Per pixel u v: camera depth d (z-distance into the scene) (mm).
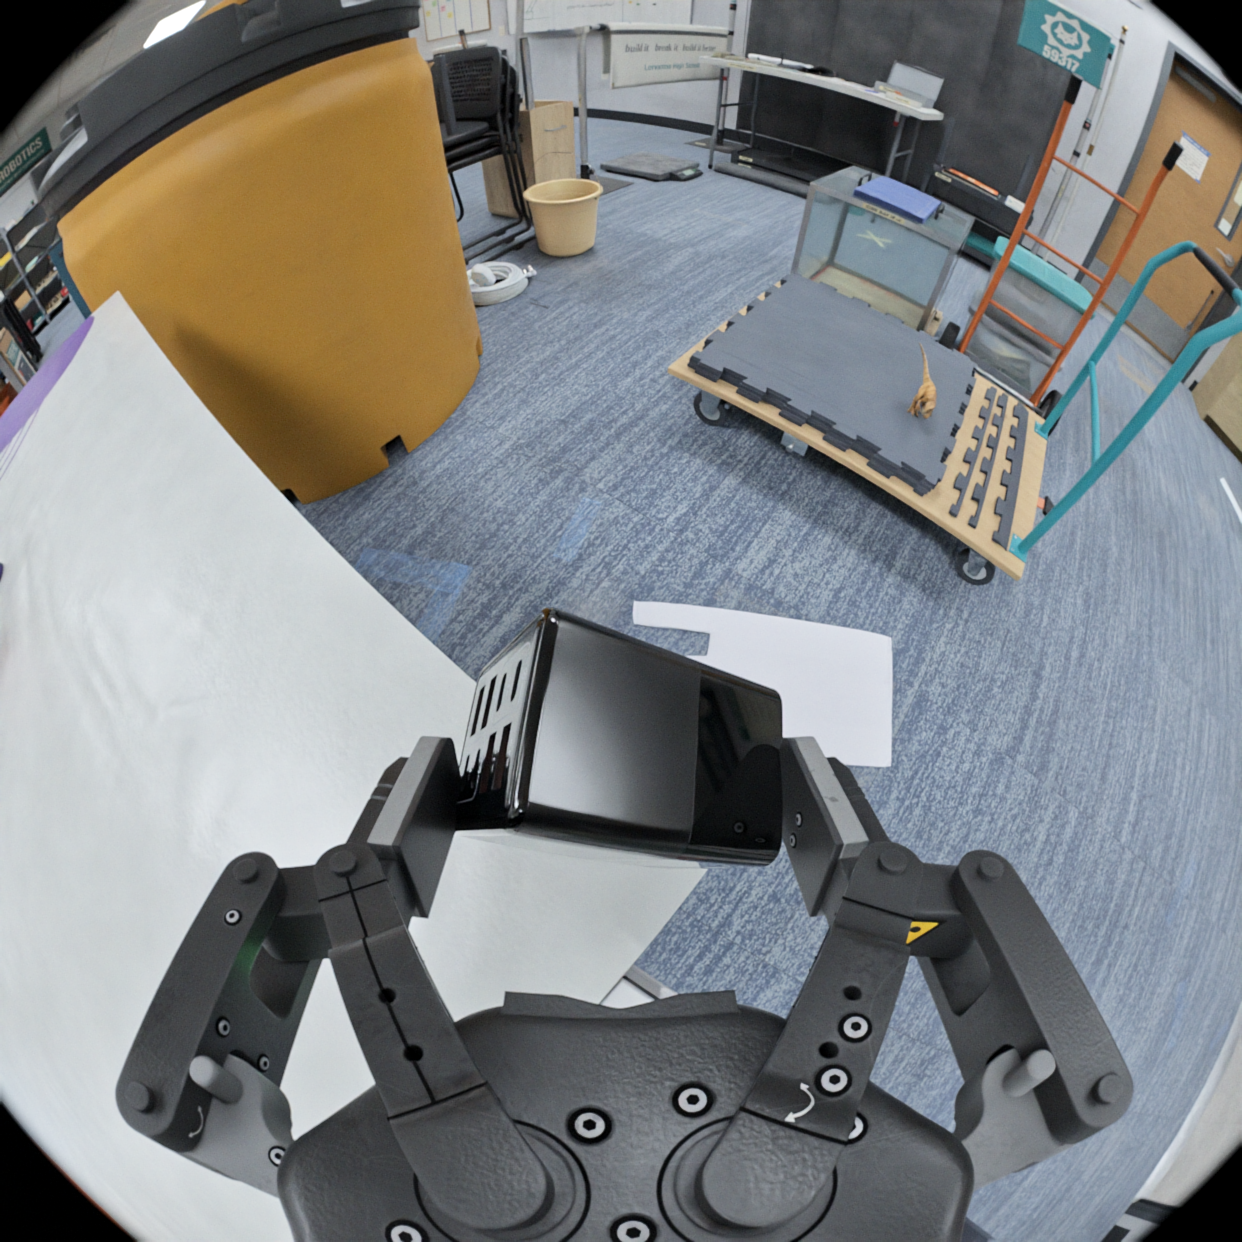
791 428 1065
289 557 214
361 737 180
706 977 762
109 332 368
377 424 1094
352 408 1011
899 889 71
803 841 99
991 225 2001
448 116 1127
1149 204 558
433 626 1032
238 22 201
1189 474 1420
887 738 947
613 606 1060
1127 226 1527
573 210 1487
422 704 187
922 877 73
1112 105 879
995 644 1039
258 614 201
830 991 51
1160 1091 439
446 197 914
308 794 169
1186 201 1032
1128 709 964
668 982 758
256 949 56
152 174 345
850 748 934
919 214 1065
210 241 518
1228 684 985
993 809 879
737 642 1026
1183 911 703
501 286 1487
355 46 419
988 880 69
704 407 1233
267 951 68
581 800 89
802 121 2144
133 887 140
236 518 224
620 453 1235
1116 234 1633
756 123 2315
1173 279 1514
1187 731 927
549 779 88
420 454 1234
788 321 1189
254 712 181
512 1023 52
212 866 152
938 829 868
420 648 196
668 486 1194
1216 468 1494
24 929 106
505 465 1216
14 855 125
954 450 1069
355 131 551
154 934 132
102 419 279
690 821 100
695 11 1805
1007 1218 373
